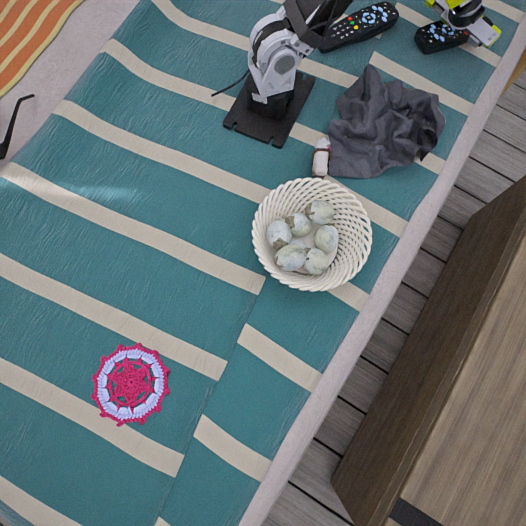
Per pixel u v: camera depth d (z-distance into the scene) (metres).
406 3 0.786
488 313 0.721
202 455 0.549
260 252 0.566
